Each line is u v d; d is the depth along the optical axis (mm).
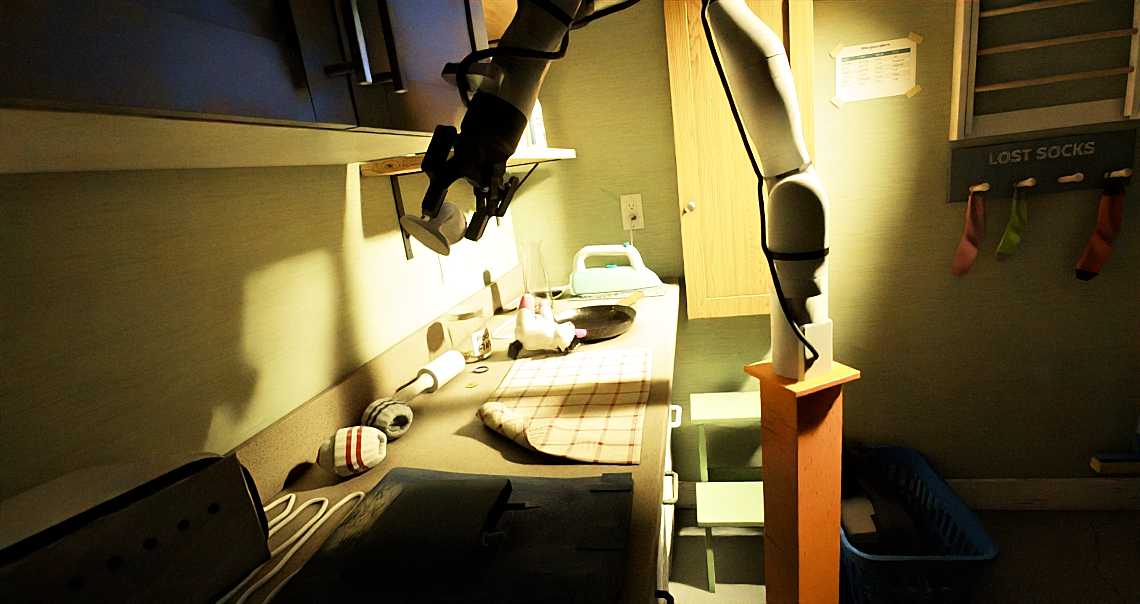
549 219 1808
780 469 950
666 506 1597
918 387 1733
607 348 1162
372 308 1015
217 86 352
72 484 222
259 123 410
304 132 479
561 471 706
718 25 807
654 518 589
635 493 638
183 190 646
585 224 1790
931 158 1538
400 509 569
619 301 1411
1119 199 1437
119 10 292
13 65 241
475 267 1505
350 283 954
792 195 801
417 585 502
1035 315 1604
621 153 1702
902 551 1538
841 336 1734
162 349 608
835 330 1732
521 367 1107
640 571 513
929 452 1788
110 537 197
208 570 226
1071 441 1689
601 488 612
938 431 1762
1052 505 1746
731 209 1555
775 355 906
